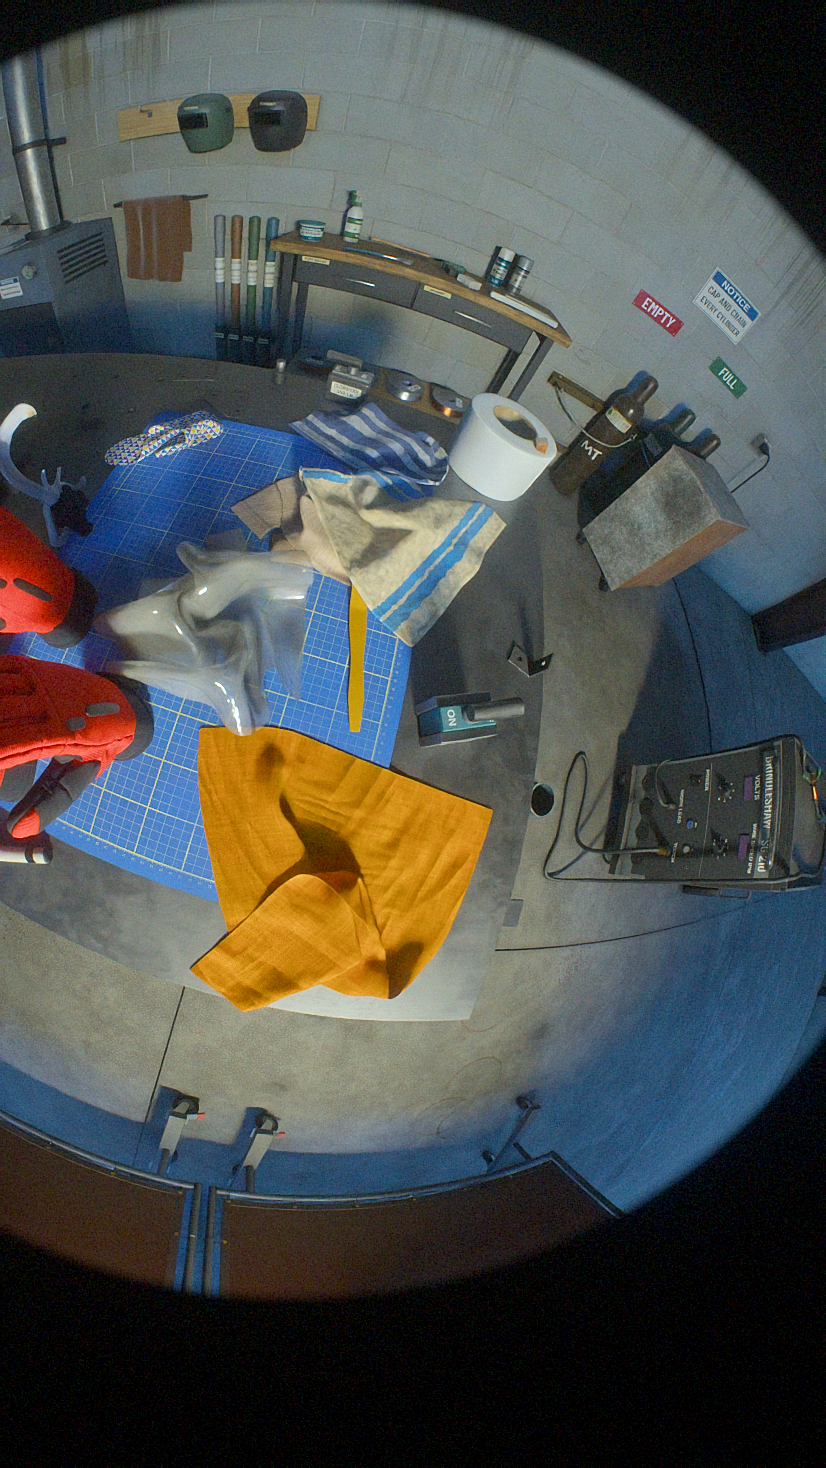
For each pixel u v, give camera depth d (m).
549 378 1.375
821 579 1.082
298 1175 0.527
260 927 0.297
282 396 0.543
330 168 0.730
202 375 0.545
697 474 0.921
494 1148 0.556
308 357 1.538
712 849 0.619
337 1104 0.724
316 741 0.362
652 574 1.387
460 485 0.514
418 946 0.298
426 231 0.928
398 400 1.561
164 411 0.507
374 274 0.978
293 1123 0.673
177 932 0.288
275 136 0.546
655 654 1.527
